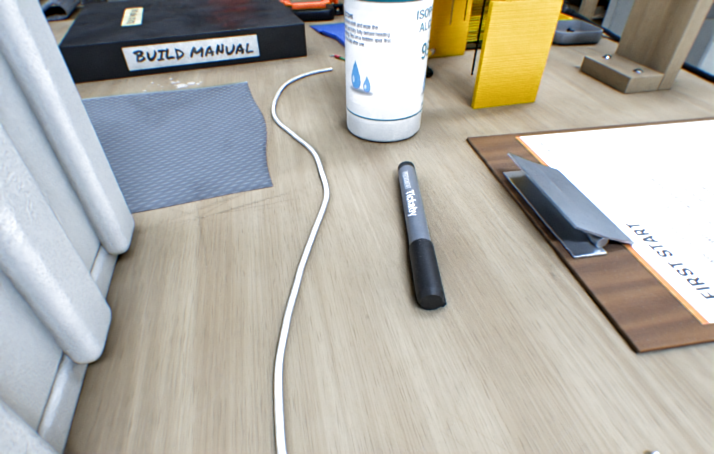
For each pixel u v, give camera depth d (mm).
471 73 490
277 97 453
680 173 324
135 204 304
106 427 178
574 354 204
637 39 479
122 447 172
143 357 205
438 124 403
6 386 140
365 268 251
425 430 176
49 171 191
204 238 274
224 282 243
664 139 367
